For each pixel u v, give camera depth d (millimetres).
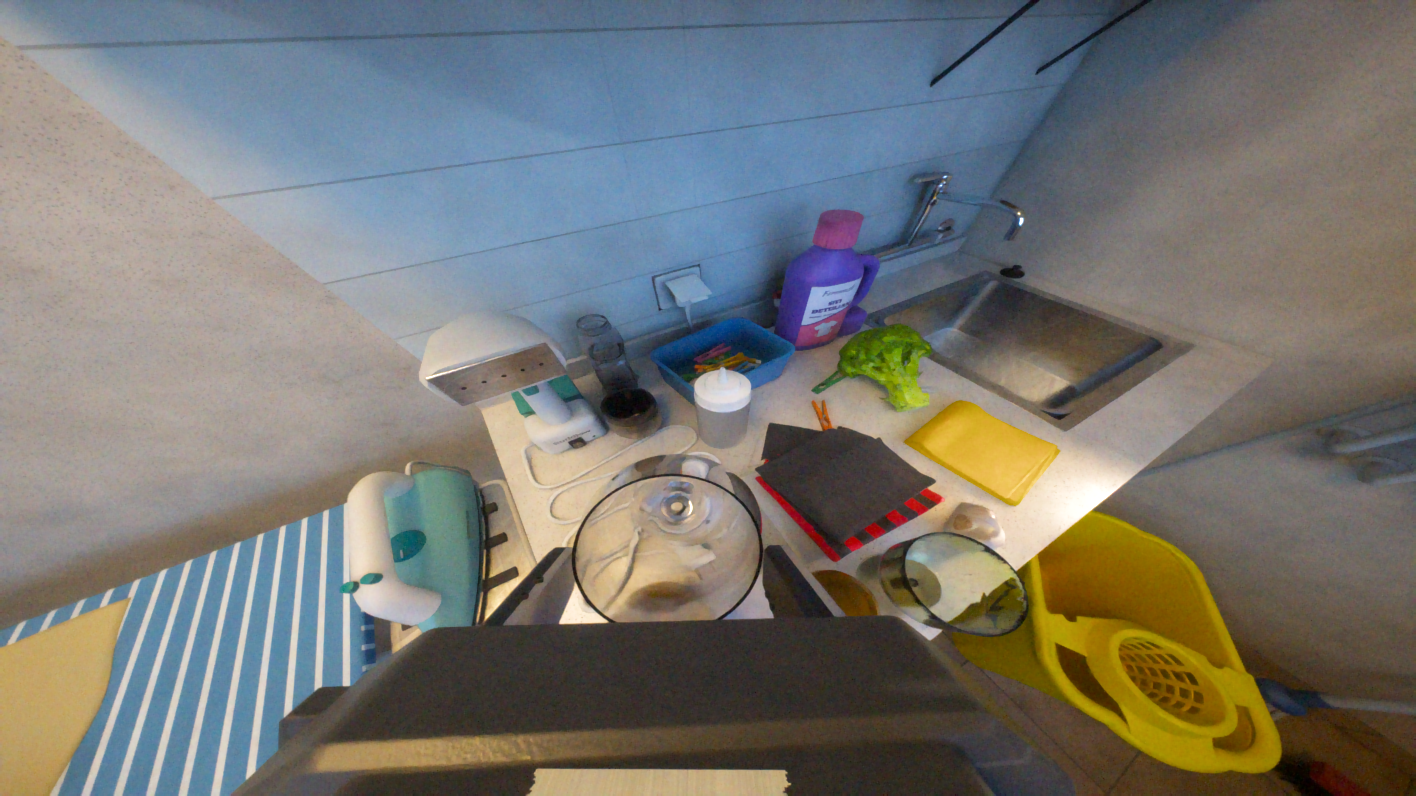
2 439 348
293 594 420
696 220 514
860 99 485
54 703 354
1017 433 523
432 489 467
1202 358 641
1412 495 604
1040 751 55
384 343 449
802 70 420
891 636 68
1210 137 573
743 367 602
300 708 61
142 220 283
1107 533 887
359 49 263
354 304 393
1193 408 560
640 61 344
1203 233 630
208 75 243
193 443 436
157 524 500
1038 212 794
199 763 323
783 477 467
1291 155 527
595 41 318
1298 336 609
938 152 639
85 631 398
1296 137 517
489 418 582
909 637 68
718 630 69
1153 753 584
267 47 245
